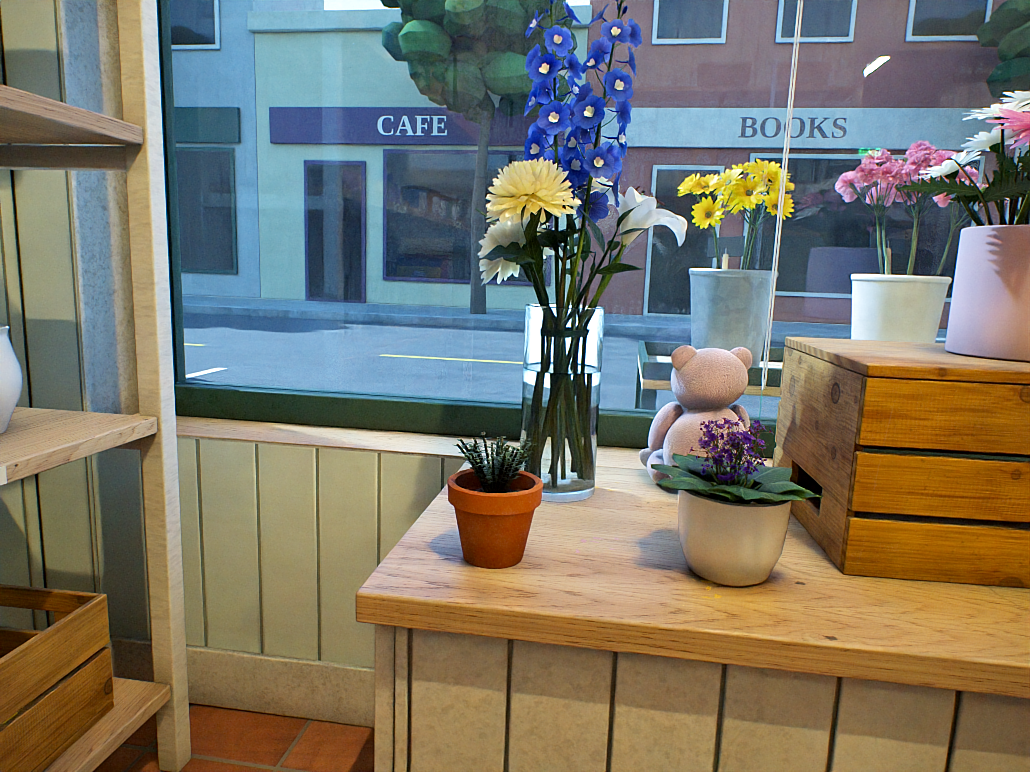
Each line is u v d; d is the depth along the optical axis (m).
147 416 0.916
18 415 0.896
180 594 0.985
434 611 0.586
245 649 1.145
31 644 0.779
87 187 1.092
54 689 0.819
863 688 0.556
